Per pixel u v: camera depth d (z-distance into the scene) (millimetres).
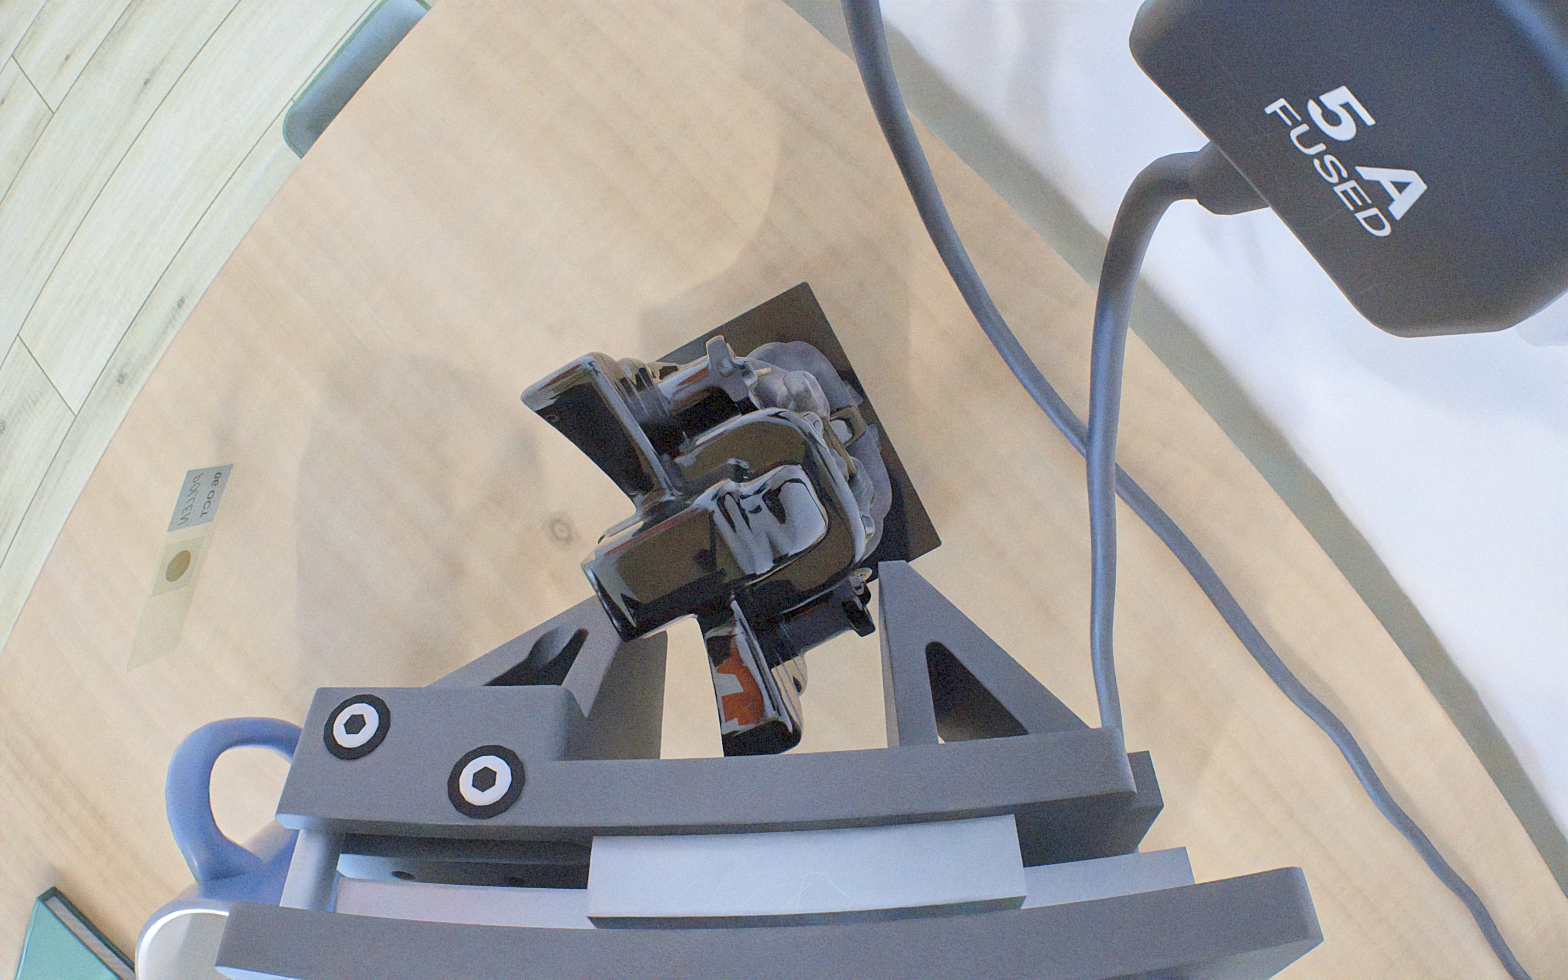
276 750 219
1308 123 58
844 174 237
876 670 252
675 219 239
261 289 243
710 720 254
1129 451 243
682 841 76
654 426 108
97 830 266
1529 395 133
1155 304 264
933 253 239
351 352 245
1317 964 262
